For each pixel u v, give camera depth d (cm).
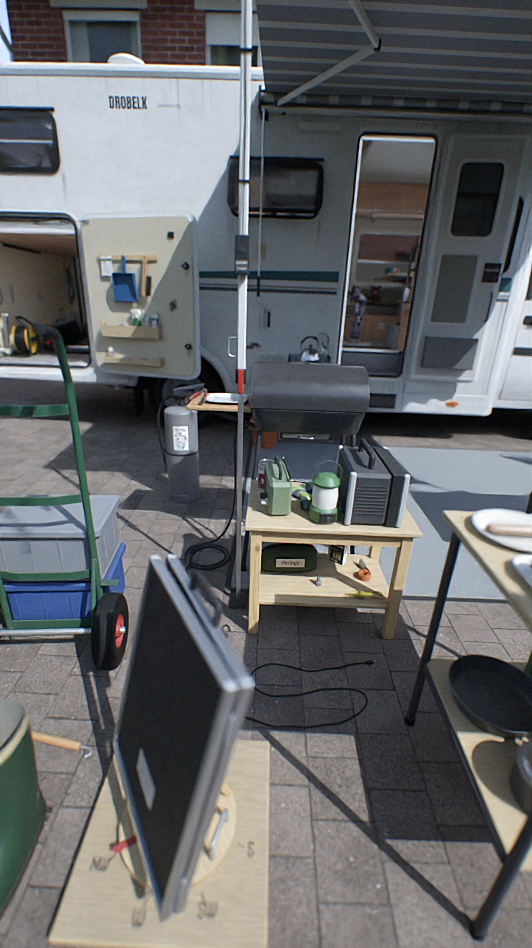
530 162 318.7
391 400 393.1
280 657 154.2
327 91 293.9
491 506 280.7
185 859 72.3
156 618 89.2
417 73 249.7
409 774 116.3
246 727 127.9
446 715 105.1
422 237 341.9
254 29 563.1
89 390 592.5
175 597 79.8
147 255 328.6
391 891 92.2
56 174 329.8
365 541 147.3
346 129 313.9
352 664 151.1
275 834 101.9
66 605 158.1
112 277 338.3
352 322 453.3
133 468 322.6
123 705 103.4
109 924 83.2
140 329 347.6
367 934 85.6
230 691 61.6
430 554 222.7
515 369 392.4
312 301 362.1
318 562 184.9
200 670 70.7
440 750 123.1
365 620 174.1
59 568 151.6
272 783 113.0
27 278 467.8
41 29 563.3
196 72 302.3
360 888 92.6
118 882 89.5
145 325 346.5
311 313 365.9
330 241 343.7
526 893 92.4
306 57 234.0
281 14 187.2
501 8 172.0
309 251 347.0
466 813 107.5
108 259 338.0
